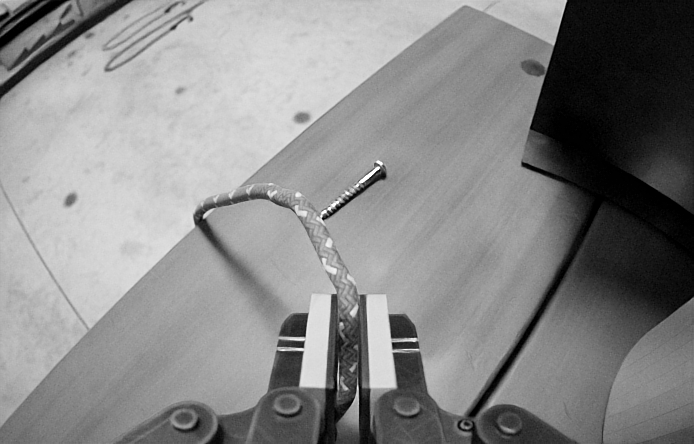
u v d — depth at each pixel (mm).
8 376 910
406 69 270
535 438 70
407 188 220
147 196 1220
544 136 232
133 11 1818
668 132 198
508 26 299
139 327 183
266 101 1412
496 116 247
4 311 1014
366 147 235
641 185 213
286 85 1451
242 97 1427
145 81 1508
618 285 188
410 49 281
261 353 177
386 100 254
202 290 193
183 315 186
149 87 1487
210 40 1622
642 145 210
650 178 212
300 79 1465
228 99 1425
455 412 162
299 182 224
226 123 1364
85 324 1009
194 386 169
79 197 1227
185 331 182
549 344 175
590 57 201
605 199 215
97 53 1647
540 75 268
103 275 1083
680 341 120
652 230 203
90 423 157
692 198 201
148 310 187
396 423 76
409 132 241
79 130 1389
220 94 1441
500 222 209
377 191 220
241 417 82
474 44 285
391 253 201
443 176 224
